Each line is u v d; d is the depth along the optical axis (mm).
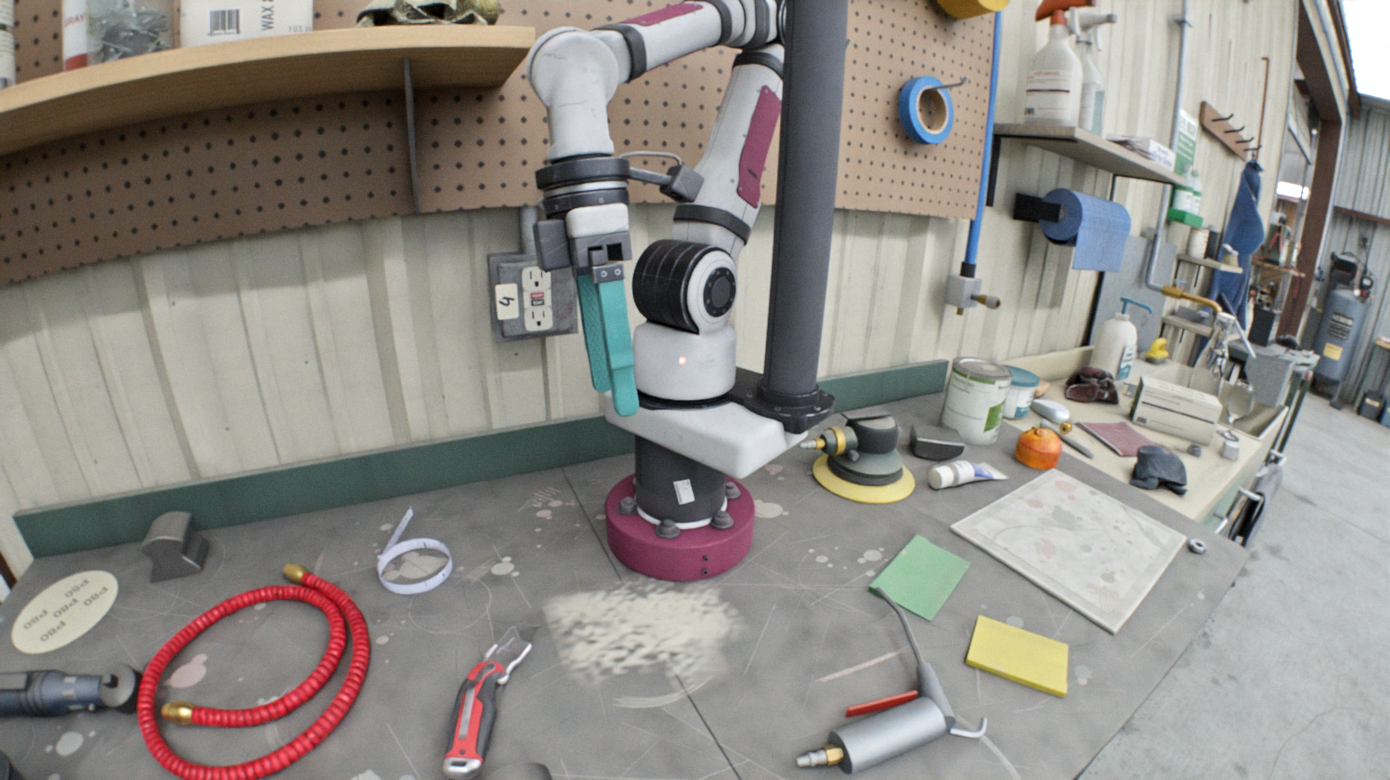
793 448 852
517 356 748
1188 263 1746
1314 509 2179
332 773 323
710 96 655
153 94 295
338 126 482
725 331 528
